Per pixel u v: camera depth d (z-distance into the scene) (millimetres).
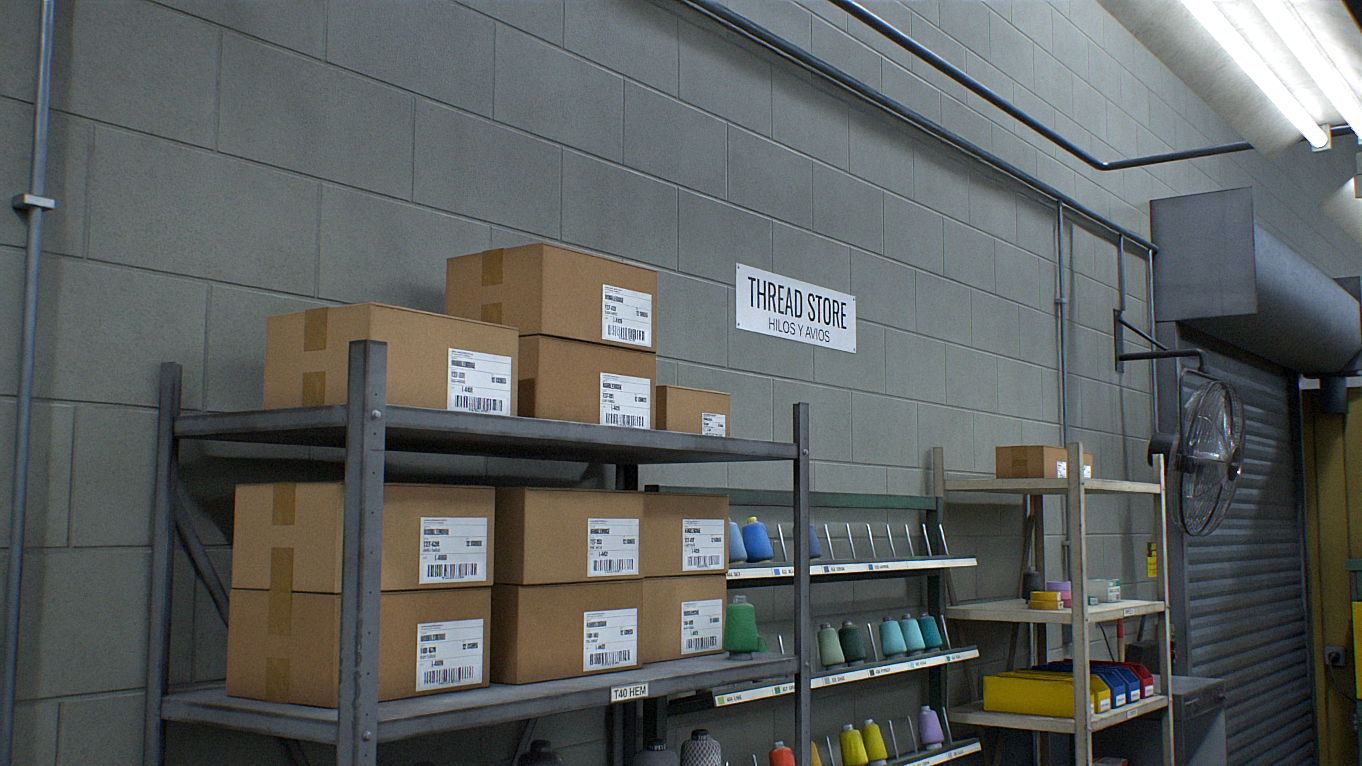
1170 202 6028
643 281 2398
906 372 3993
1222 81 2462
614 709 2763
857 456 3716
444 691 1959
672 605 2451
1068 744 4870
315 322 1925
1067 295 5147
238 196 2124
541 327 2178
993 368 4524
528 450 2282
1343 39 2251
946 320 4243
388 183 2381
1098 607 4046
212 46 2102
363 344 1713
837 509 3608
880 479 3818
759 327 3343
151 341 1985
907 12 4150
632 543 2295
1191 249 5955
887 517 3838
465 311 2286
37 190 1826
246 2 2158
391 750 2307
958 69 4115
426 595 1941
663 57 3084
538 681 2098
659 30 3077
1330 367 7733
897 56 4074
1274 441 7718
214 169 2091
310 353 1925
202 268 2062
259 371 2136
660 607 2421
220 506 2063
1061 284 5033
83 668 1869
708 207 3196
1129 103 5933
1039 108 5026
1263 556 7229
